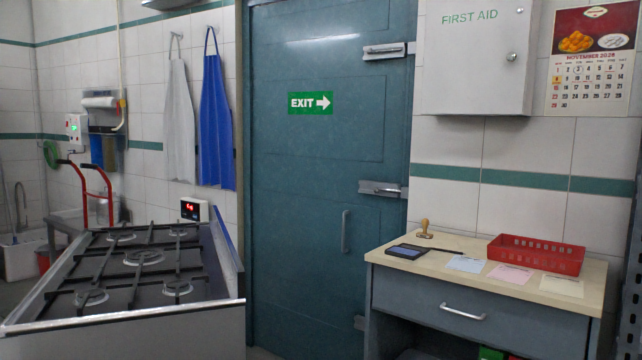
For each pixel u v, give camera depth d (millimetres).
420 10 1657
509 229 1548
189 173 2598
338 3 1957
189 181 2614
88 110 3351
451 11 1437
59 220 3165
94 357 1067
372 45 1876
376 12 1843
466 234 1646
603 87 1329
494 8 1355
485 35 1380
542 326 1109
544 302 1078
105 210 3049
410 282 1327
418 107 1706
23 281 3519
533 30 1338
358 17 1898
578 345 1063
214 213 1942
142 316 1095
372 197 1964
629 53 1281
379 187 1894
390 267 1364
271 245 2394
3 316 2897
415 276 1314
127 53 2946
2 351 992
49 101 3804
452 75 1459
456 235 1651
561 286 1139
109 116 3164
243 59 2340
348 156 2014
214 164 2447
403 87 1810
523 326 1137
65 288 1264
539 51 1426
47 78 3775
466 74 1430
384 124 1884
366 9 1870
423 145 1711
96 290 1204
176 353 1141
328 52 2021
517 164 1507
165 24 2648
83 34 3291
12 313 1062
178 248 1563
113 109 3118
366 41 1892
